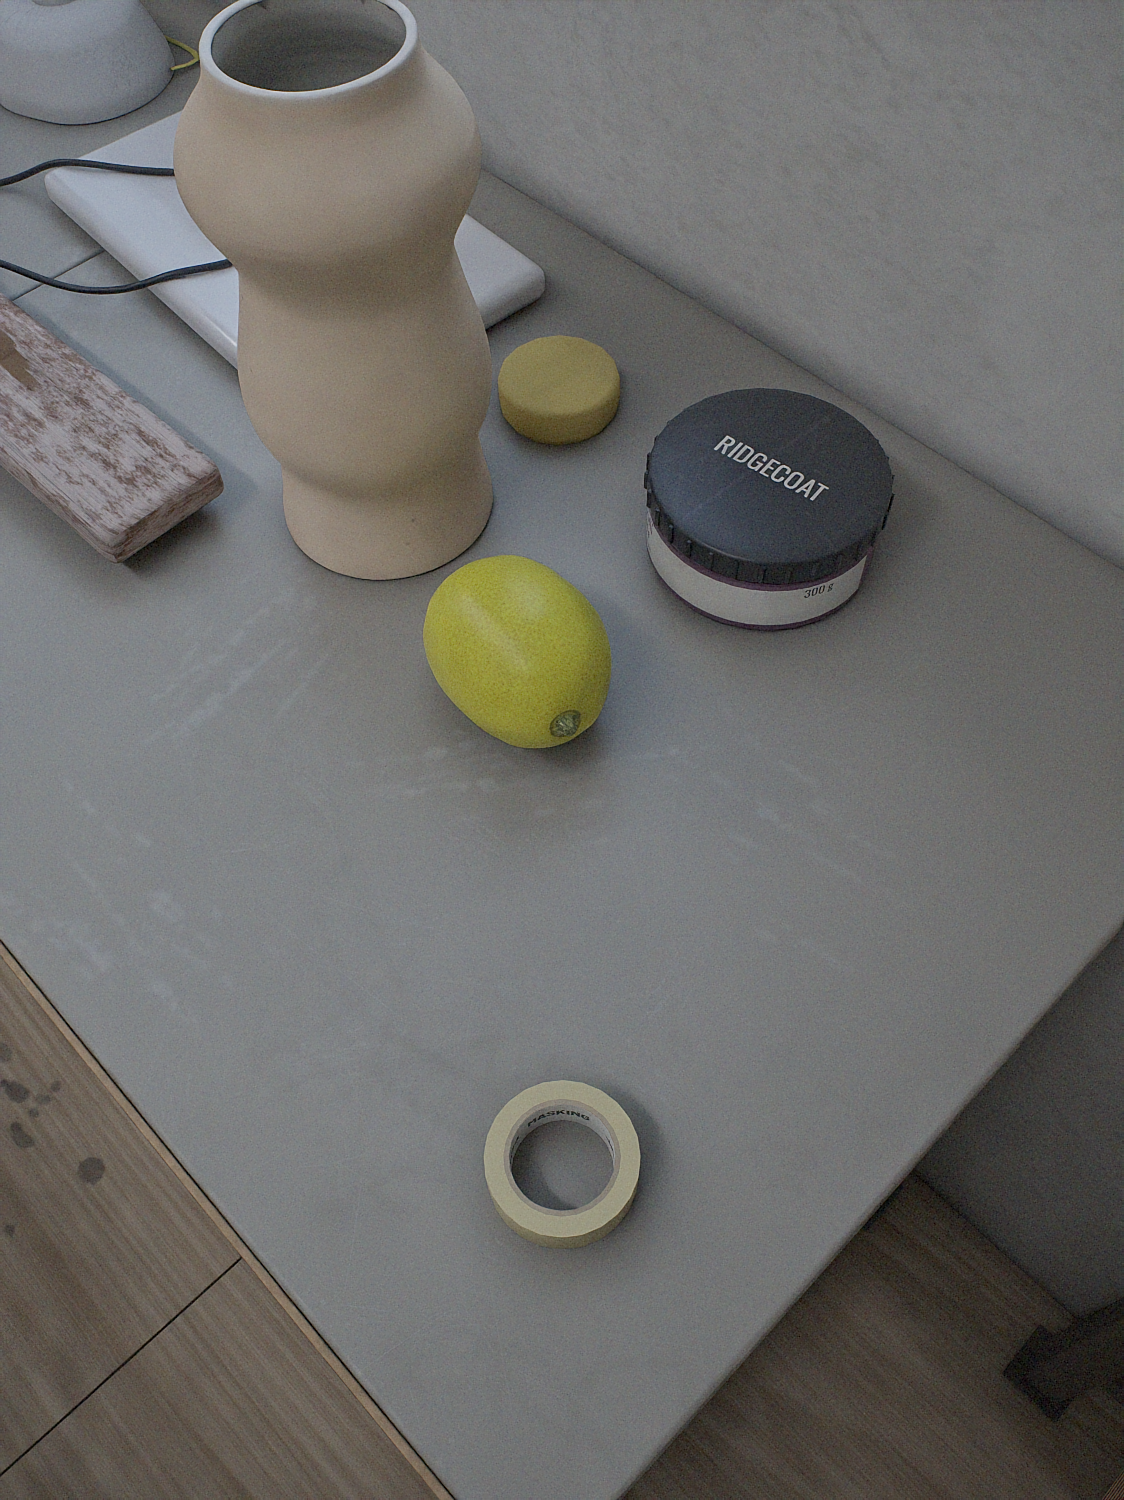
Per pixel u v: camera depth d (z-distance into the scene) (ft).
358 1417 3.950
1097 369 1.922
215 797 1.887
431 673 2.001
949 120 1.849
